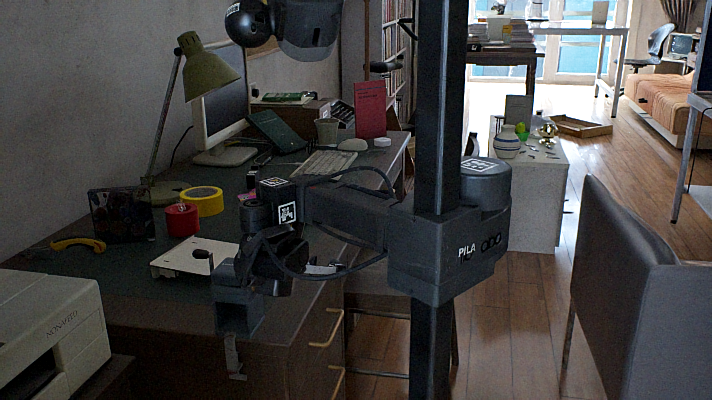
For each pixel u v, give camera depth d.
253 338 0.957
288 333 0.969
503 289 2.637
